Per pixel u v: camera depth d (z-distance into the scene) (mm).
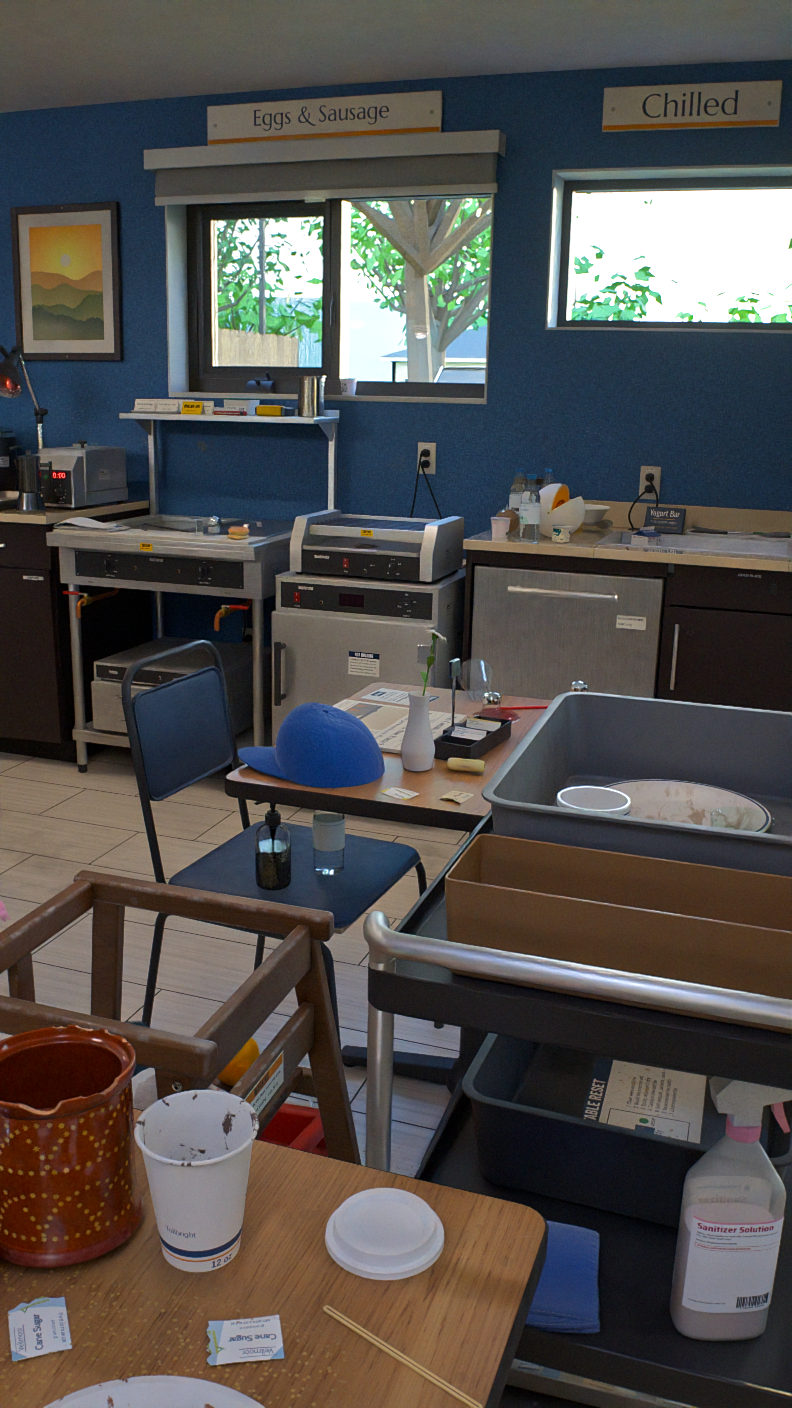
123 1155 871
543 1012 1002
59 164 4470
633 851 1168
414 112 3962
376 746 2003
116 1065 914
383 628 3653
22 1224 842
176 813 3912
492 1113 1293
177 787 2380
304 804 1919
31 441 4812
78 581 4073
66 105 4382
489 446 4180
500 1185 1331
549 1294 1152
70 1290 834
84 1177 842
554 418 4079
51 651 4213
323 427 4206
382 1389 756
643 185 3932
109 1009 1654
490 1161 1320
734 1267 1079
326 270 4374
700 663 3499
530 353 4052
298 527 3784
